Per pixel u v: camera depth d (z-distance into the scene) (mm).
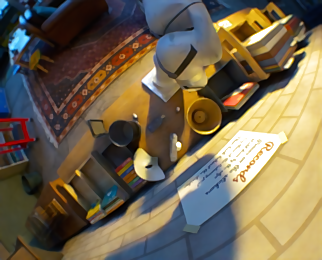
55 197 760
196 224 232
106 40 1315
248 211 166
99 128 630
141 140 694
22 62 1076
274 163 193
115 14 1267
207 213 238
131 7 1250
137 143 697
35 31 652
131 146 699
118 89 1378
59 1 798
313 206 67
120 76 1363
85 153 712
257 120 366
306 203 82
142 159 670
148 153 700
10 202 914
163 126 684
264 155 232
